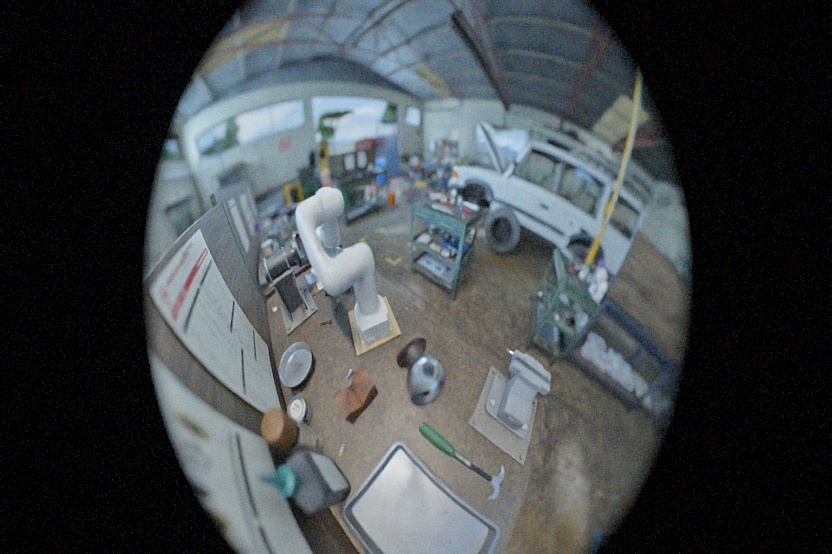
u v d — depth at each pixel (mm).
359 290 462
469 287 2145
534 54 1543
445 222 1546
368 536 181
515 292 2110
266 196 3016
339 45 1561
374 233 3128
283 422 196
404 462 315
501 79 3012
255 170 2477
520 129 4272
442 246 1931
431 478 281
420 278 2231
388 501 247
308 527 117
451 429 378
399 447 333
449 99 5346
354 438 345
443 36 2133
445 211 1543
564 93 2012
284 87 2121
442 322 1741
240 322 279
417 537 191
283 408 328
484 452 327
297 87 2399
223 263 264
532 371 353
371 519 212
